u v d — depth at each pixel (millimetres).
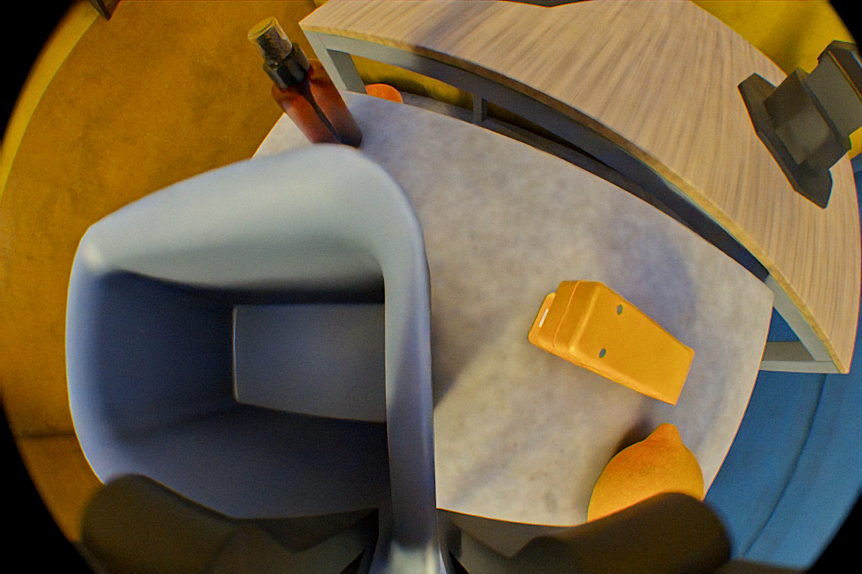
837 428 191
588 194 199
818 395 296
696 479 99
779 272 173
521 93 248
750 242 185
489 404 178
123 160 500
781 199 183
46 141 205
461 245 200
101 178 444
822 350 162
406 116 227
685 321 173
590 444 165
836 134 107
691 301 175
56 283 356
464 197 207
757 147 196
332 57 362
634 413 165
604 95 221
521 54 238
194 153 758
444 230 203
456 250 200
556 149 1138
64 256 376
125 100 412
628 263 186
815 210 173
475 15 258
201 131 741
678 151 204
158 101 524
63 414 357
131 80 395
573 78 227
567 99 222
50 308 337
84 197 404
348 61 393
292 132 238
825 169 149
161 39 406
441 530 62
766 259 179
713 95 213
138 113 478
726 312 169
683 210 231
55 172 273
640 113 214
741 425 528
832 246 161
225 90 741
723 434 149
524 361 181
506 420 175
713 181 195
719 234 214
